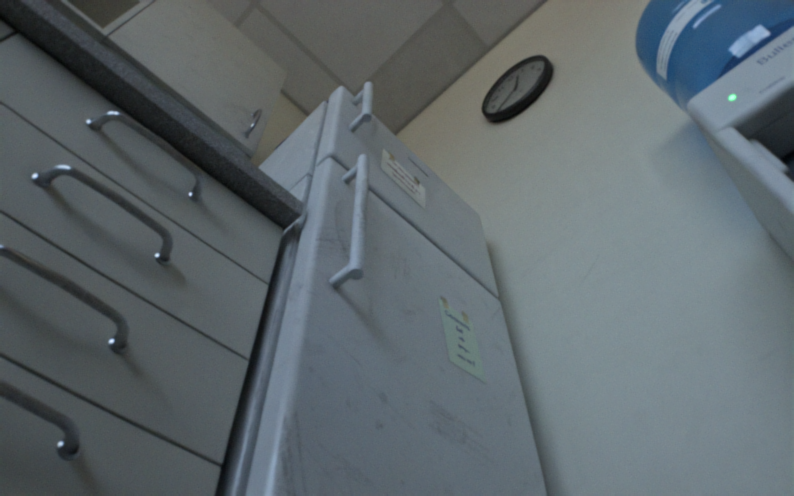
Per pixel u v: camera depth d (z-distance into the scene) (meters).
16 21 0.704
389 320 0.857
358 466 0.622
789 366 0.839
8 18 0.701
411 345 0.863
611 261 1.245
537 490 0.896
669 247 1.150
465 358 0.975
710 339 0.966
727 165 0.854
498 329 1.174
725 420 0.865
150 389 0.562
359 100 1.312
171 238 0.656
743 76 0.785
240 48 1.797
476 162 1.987
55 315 0.529
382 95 2.659
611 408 1.032
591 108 1.659
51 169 0.594
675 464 0.884
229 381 0.644
